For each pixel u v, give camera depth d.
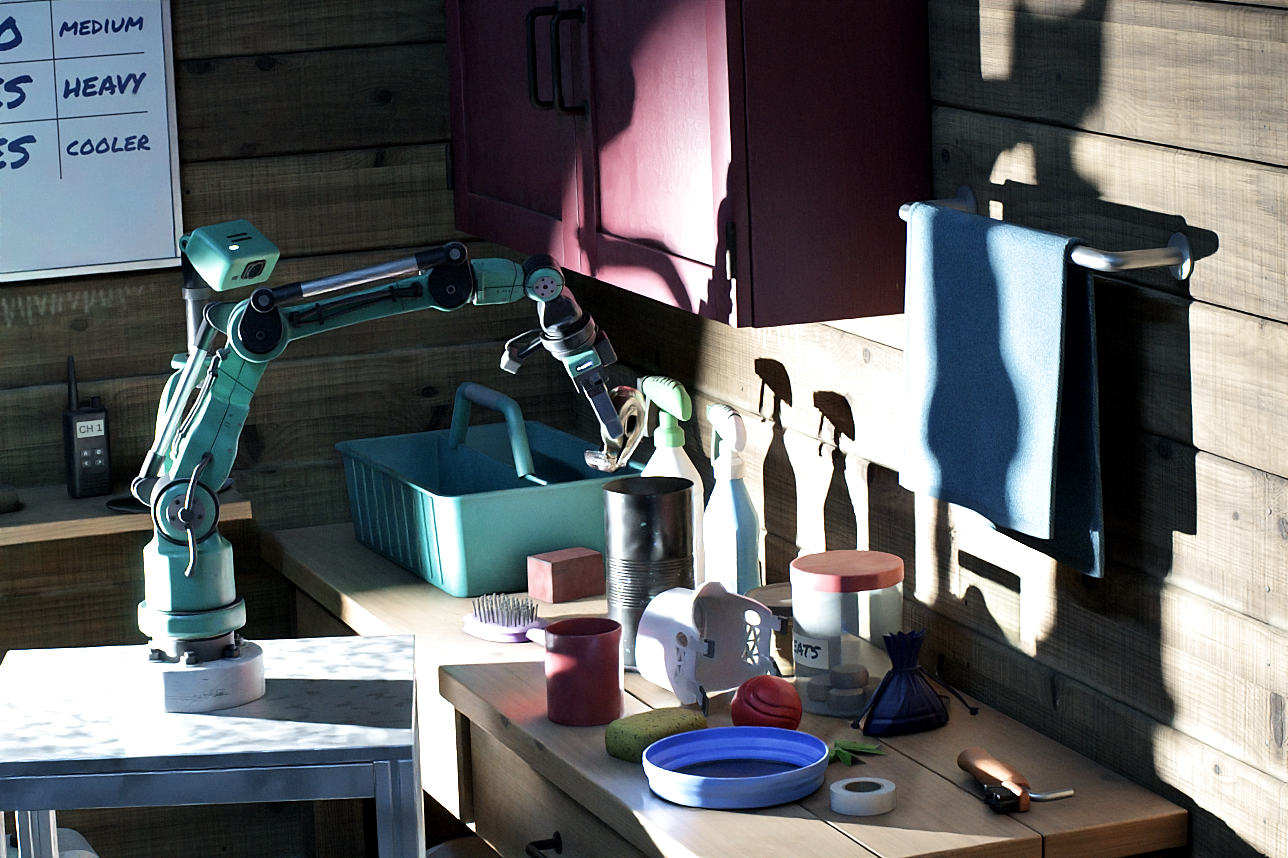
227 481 4.444
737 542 3.830
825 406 3.884
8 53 4.402
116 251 4.483
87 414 4.407
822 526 3.924
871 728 3.434
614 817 3.288
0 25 4.394
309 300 4.585
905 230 3.550
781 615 3.671
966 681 3.588
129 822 4.618
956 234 3.307
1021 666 3.459
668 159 3.669
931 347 3.370
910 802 3.210
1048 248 3.125
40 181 4.440
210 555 3.527
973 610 3.557
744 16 3.462
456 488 4.428
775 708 3.392
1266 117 2.895
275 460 4.604
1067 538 3.217
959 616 3.591
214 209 4.529
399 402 4.645
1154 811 3.132
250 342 3.495
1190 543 3.098
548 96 4.021
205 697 3.519
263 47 4.515
